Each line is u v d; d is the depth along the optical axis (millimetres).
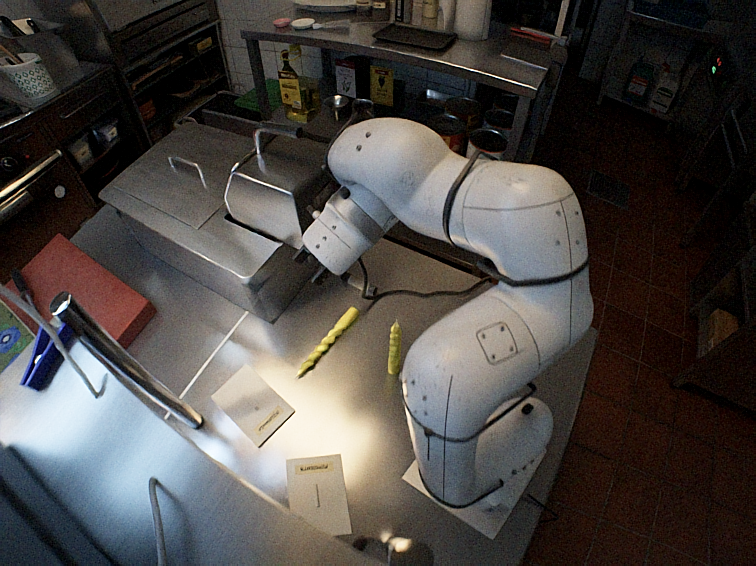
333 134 1703
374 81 1625
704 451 1384
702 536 1191
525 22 1136
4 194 1412
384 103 1698
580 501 1317
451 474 323
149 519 248
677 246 2090
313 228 469
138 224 804
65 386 307
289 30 1364
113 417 295
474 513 606
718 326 1418
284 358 784
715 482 1304
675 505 1266
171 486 266
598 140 2701
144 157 859
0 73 1643
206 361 775
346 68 1637
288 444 684
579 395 736
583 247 272
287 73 1558
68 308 352
